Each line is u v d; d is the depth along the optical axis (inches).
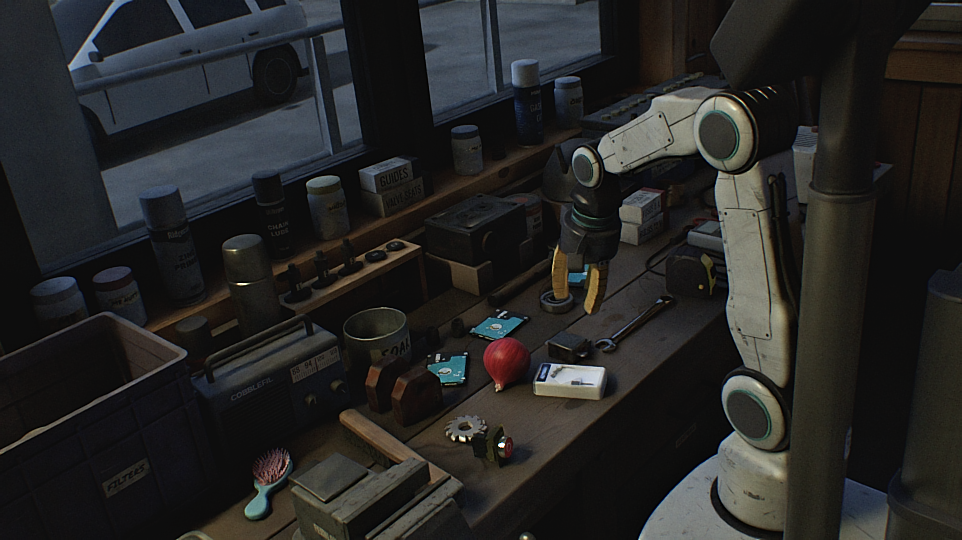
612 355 54.57
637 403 51.80
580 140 72.35
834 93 25.39
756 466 40.03
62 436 38.85
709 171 83.31
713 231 67.00
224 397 46.38
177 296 54.97
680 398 59.71
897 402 100.74
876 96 24.96
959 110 112.38
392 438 46.44
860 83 24.67
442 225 64.08
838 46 24.76
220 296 56.34
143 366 47.32
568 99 81.29
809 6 23.13
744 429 39.66
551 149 79.36
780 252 36.28
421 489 44.61
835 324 27.98
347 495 39.02
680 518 42.42
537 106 77.37
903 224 123.35
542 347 56.39
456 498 36.48
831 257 27.06
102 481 40.88
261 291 52.76
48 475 38.73
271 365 48.38
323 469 40.69
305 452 48.61
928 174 118.20
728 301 39.08
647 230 69.70
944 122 114.21
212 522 43.98
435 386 50.58
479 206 66.70
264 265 52.58
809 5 23.08
